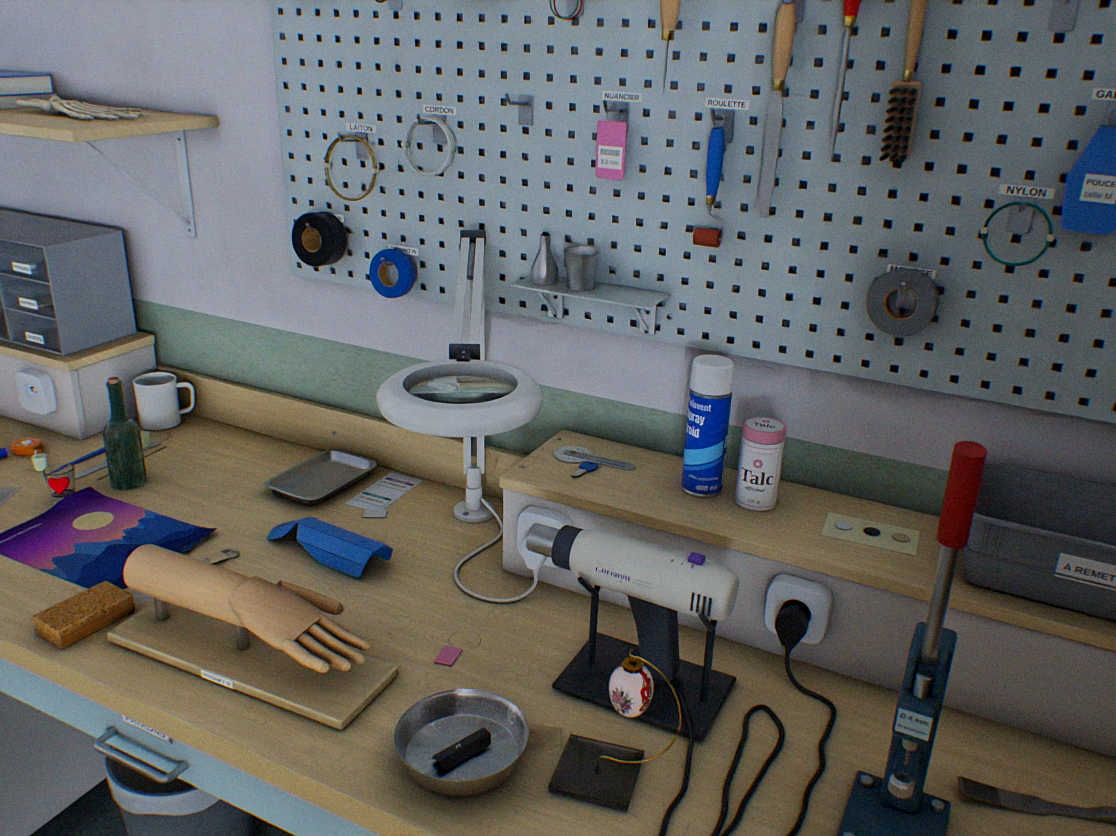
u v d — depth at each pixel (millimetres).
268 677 1203
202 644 1261
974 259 1210
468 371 1144
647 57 1339
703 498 1369
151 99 1792
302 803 1127
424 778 1032
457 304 1281
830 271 1298
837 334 1344
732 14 1248
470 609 1380
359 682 1199
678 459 1487
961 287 1228
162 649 1249
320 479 1742
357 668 1224
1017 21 1107
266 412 1894
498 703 1142
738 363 1426
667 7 1236
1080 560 1097
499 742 1113
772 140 1239
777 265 1328
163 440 1880
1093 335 1177
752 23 1240
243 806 1187
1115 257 1139
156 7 1714
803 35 1217
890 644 1219
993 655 1161
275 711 1169
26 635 1294
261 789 1157
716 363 1312
